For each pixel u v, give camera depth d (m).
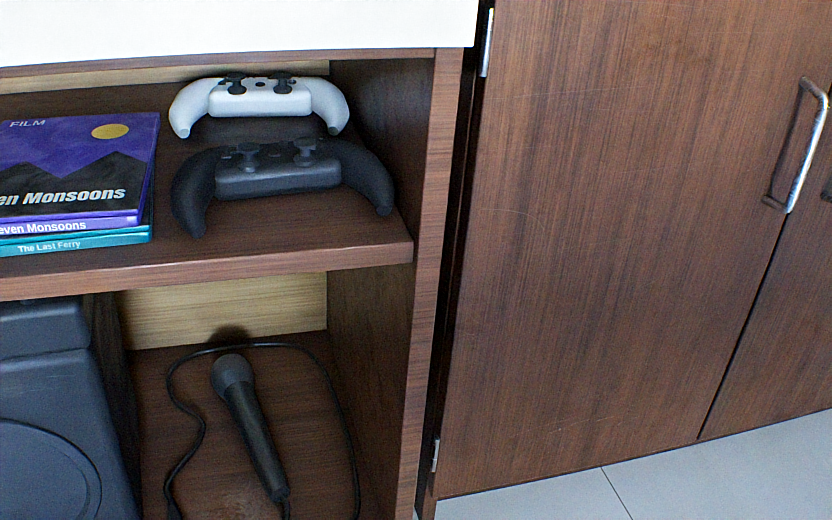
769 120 0.600
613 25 0.508
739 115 0.587
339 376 0.885
